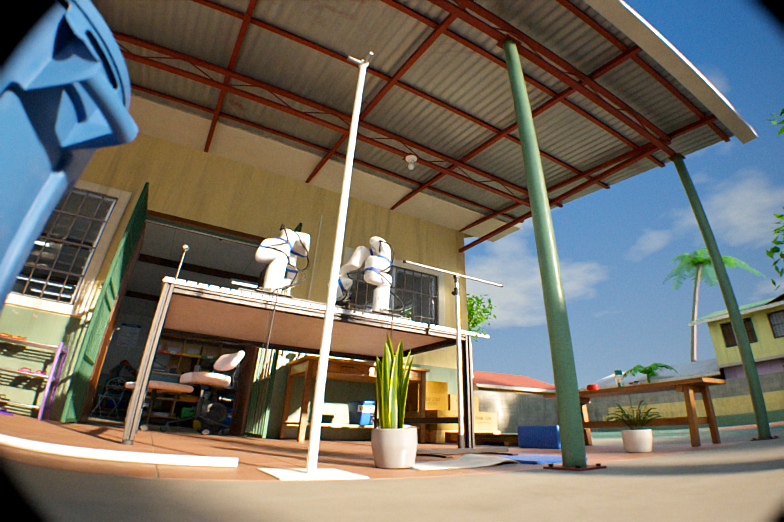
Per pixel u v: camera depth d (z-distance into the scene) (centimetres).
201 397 331.8
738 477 76.0
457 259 540.0
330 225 454.0
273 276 203.9
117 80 57.1
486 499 68.6
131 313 1017.0
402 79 301.3
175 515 45.0
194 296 178.0
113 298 303.5
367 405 335.8
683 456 147.0
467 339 253.1
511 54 215.5
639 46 235.0
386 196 483.1
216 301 184.3
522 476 103.6
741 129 296.5
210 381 322.5
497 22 232.8
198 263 677.7
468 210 507.8
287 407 342.8
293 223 430.0
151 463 92.1
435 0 201.9
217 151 406.8
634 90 287.6
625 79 278.2
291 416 351.2
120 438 170.5
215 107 345.1
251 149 404.1
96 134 53.6
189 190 382.8
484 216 522.9
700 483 74.4
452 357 470.5
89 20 46.7
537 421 1868.5
